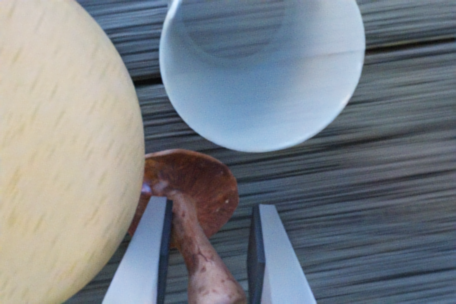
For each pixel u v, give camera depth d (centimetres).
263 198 25.3
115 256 25.4
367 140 25.0
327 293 27.1
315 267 26.6
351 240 26.4
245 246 25.9
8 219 17.8
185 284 26.2
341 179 25.4
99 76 17.1
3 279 18.5
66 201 17.9
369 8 23.3
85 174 17.7
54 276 18.7
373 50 24.5
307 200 25.6
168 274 26.0
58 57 16.6
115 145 17.7
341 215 26.0
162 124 23.8
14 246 18.2
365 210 26.0
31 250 18.3
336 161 25.2
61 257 18.5
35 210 17.9
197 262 21.5
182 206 22.9
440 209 26.4
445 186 26.1
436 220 26.6
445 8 23.6
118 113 17.5
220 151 24.5
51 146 17.3
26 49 16.5
